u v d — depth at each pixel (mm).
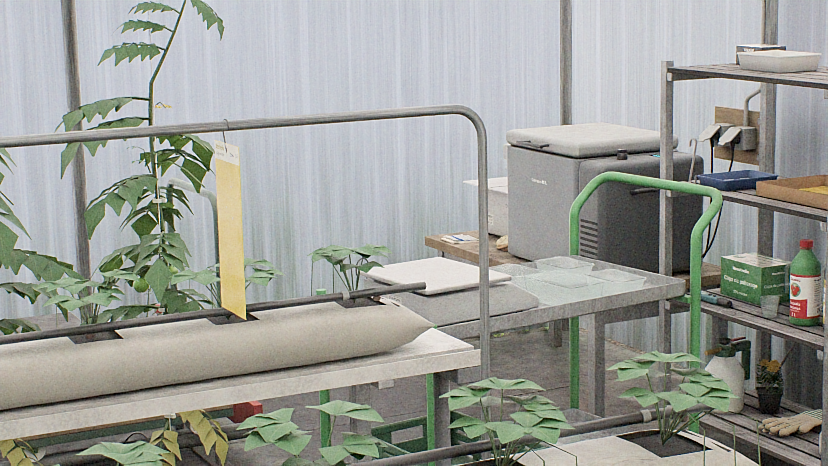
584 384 5787
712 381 2039
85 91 5541
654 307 5213
